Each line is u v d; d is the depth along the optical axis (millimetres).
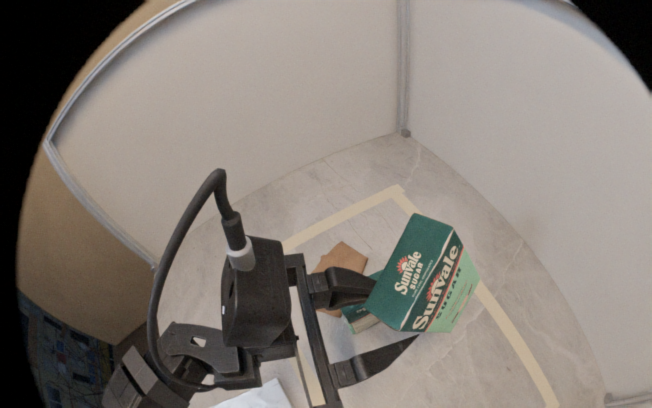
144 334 1240
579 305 422
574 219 359
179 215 589
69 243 409
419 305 173
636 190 146
